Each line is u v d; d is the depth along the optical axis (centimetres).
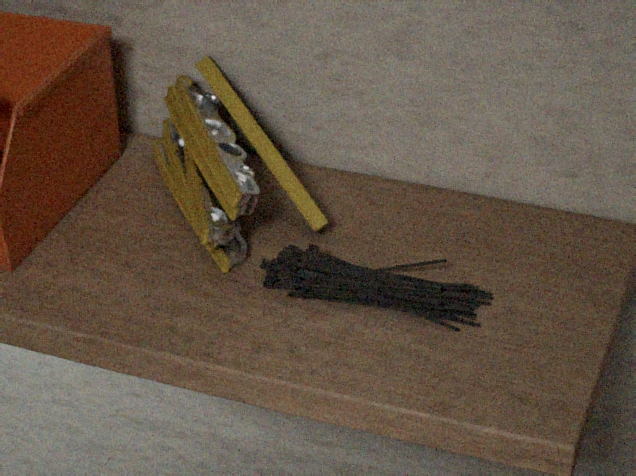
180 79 78.2
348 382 64.2
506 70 73.0
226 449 96.7
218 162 70.9
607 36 69.8
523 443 61.0
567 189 75.5
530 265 71.7
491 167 76.5
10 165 69.7
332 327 67.7
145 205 77.1
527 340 66.5
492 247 73.1
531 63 72.2
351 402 63.4
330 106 78.2
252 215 76.1
